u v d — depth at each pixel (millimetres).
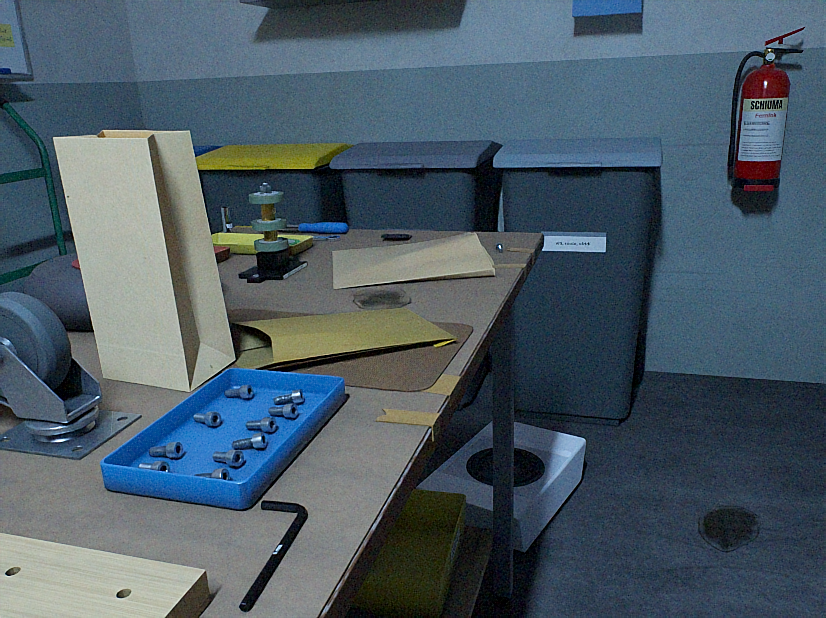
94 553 444
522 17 2601
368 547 491
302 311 985
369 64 2818
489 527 1773
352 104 2888
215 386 703
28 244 2619
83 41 2826
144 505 537
